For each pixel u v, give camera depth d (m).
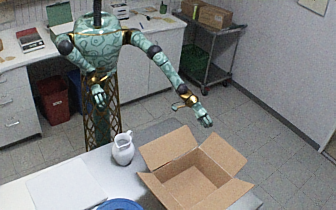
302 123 2.715
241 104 3.155
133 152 1.193
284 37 2.589
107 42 1.286
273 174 2.339
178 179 1.192
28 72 2.538
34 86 2.675
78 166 1.146
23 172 2.048
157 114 2.858
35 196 0.983
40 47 1.972
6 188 1.016
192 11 2.982
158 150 1.101
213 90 3.320
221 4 3.152
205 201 0.951
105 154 1.268
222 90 3.342
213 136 1.179
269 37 2.748
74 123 2.611
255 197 1.147
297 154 2.567
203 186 1.173
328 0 2.017
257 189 2.194
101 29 1.264
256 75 3.076
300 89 2.621
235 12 3.019
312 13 2.221
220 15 2.722
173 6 3.238
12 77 1.851
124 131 2.609
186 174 1.219
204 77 3.248
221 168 1.103
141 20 2.608
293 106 2.760
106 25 1.322
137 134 1.400
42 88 2.520
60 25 2.120
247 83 3.234
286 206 2.056
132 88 2.748
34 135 2.368
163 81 2.976
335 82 2.245
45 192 1.009
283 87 2.802
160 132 1.430
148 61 2.672
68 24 2.166
